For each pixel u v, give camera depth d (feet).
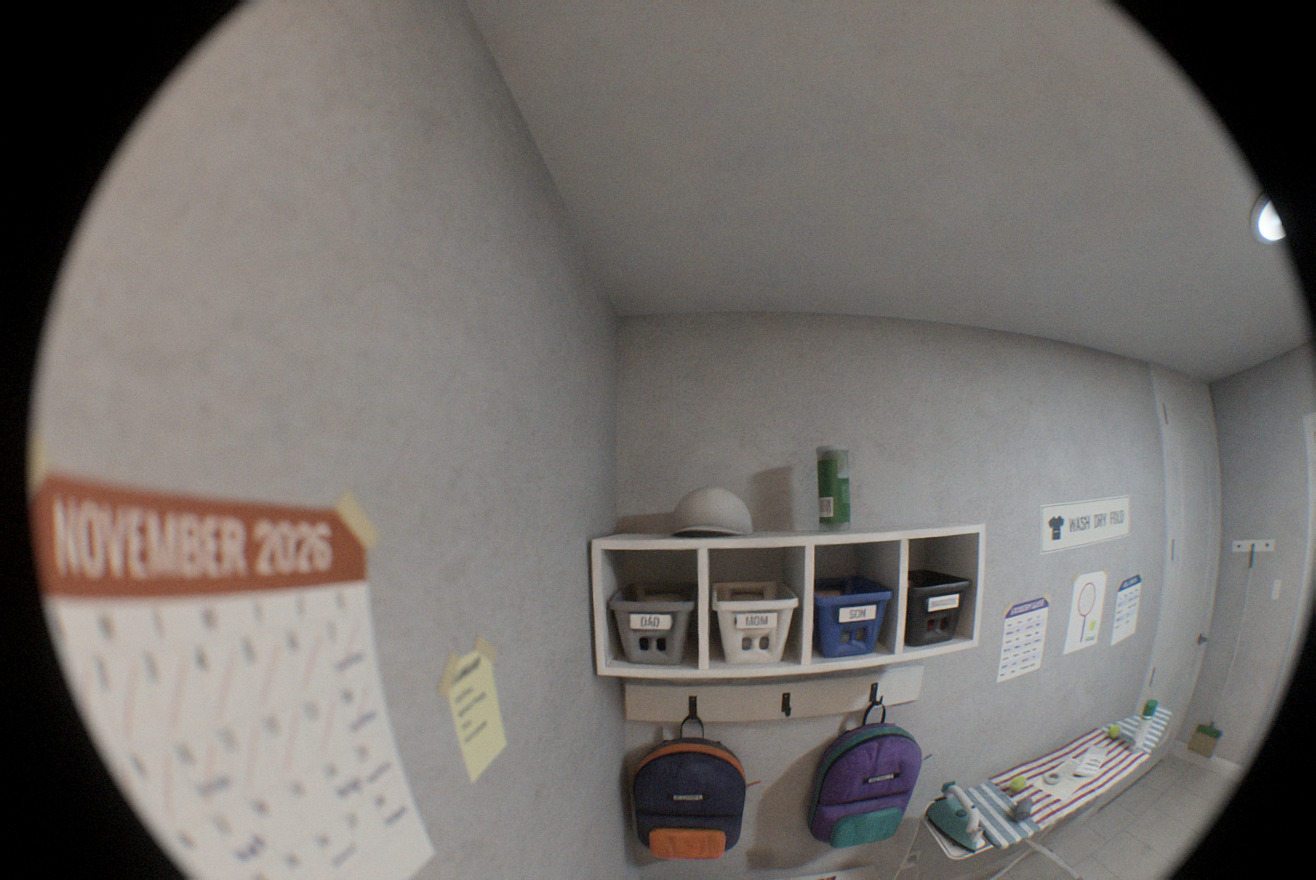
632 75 1.327
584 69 1.257
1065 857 2.078
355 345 0.830
